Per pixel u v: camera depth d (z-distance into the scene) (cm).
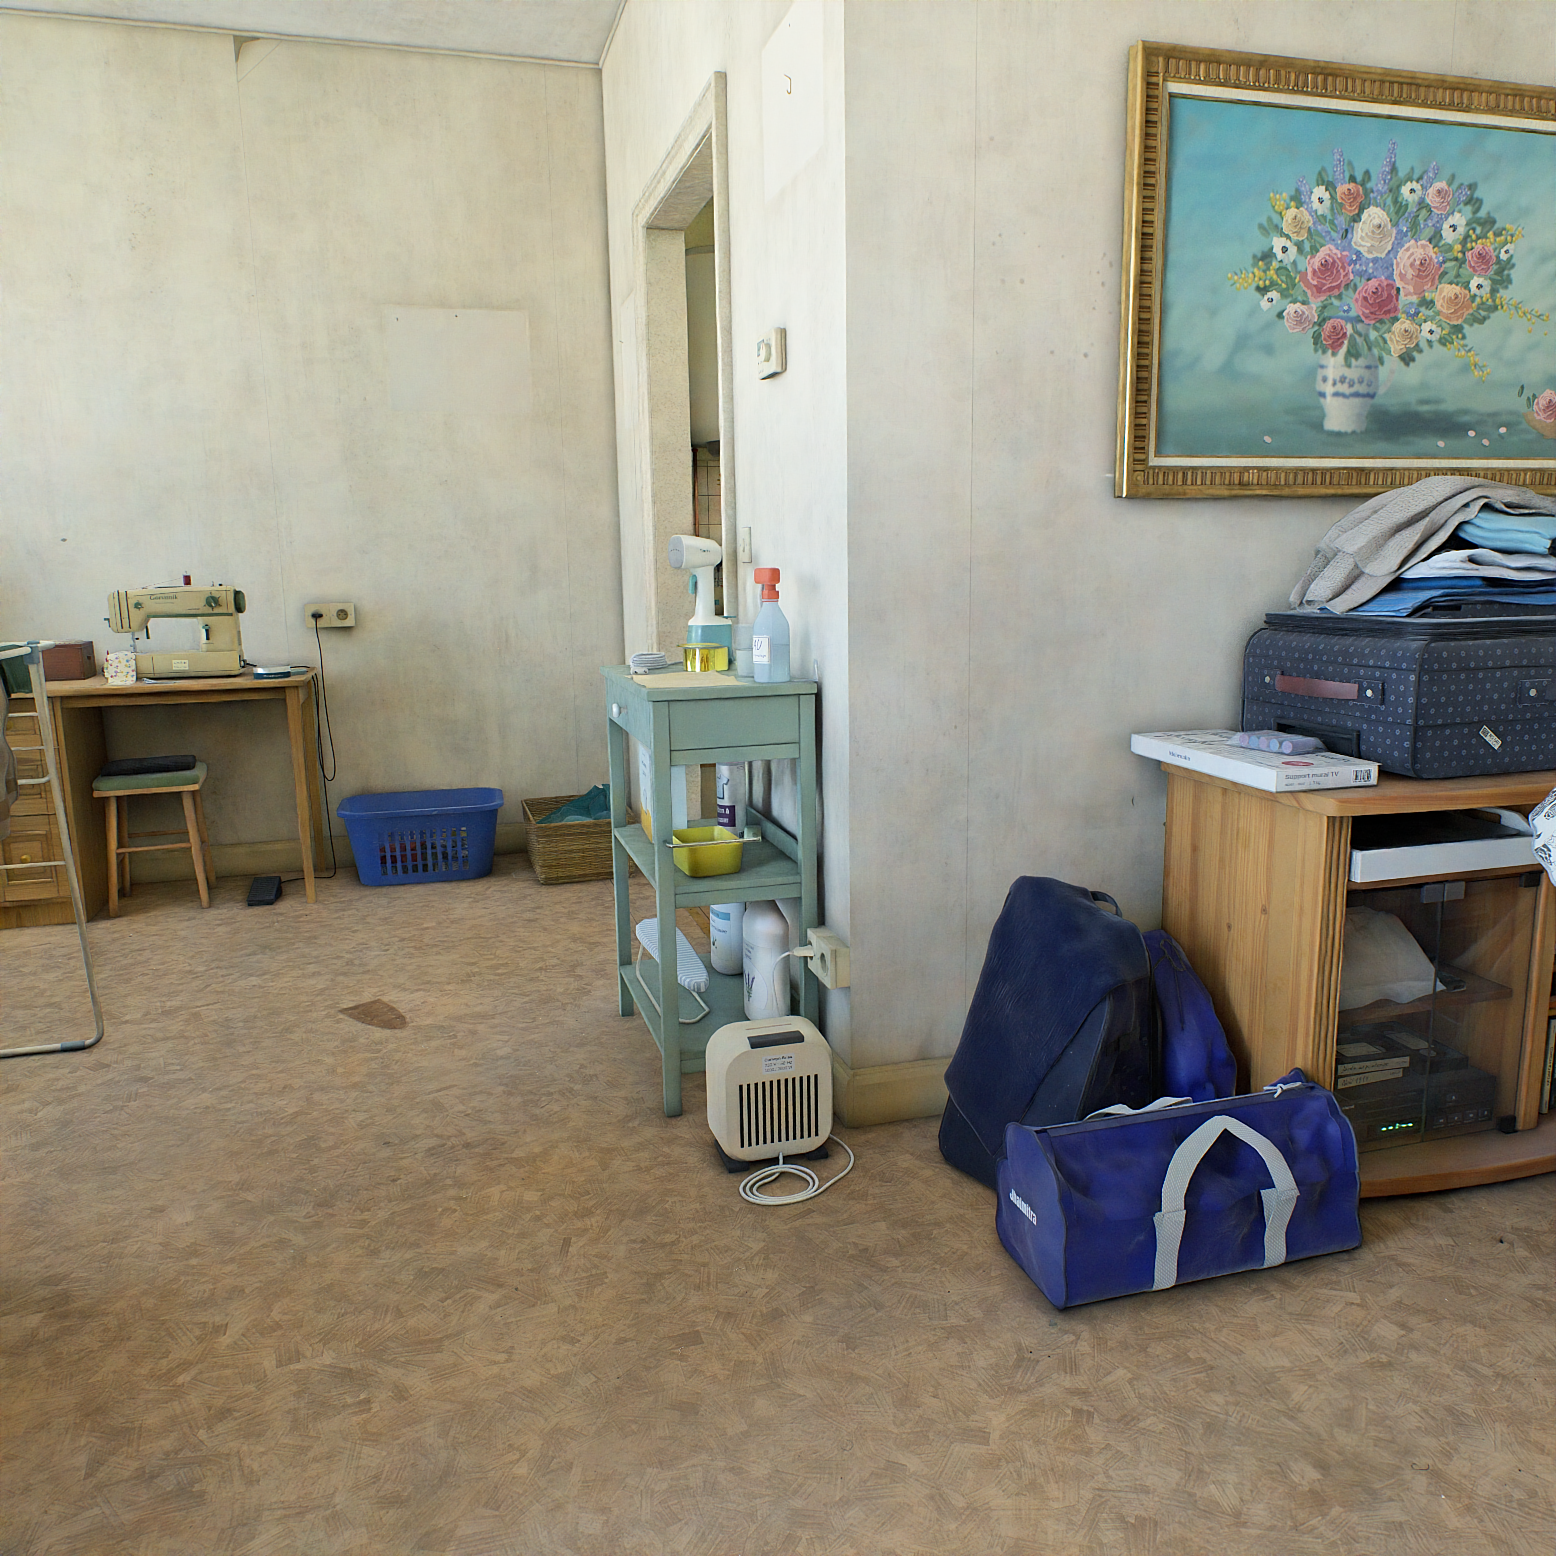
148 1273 190.7
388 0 376.3
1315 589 224.5
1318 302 232.6
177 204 399.2
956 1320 175.4
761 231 254.7
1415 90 228.6
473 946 351.6
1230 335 228.6
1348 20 226.7
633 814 425.3
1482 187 238.4
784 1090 218.1
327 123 407.3
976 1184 213.3
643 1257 192.7
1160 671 239.1
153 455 409.6
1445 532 214.8
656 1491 144.1
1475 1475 144.4
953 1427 153.8
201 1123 242.1
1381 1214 201.4
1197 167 221.0
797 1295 182.0
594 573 457.1
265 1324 177.3
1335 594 221.7
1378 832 218.1
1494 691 203.9
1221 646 242.0
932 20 205.4
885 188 208.0
